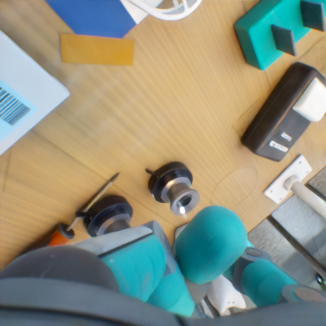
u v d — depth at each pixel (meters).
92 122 0.212
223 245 0.086
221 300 0.287
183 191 0.255
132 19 0.183
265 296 0.101
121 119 0.223
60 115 0.197
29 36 0.161
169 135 0.258
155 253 0.069
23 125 0.179
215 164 0.317
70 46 0.174
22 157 0.201
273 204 0.453
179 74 0.225
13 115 0.172
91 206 0.261
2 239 0.233
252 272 0.112
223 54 0.235
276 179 0.403
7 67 0.157
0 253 0.241
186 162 0.291
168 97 0.233
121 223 0.249
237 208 0.402
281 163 0.389
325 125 0.388
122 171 0.255
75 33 0.171
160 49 0.205
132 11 0.180
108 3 0.171
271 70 0.274
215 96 0.258
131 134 0.236
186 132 0.266
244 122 0.299
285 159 0.388
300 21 0.227
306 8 0.214
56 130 0.202
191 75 0.231
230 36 0.228
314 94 0.269
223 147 0.306
